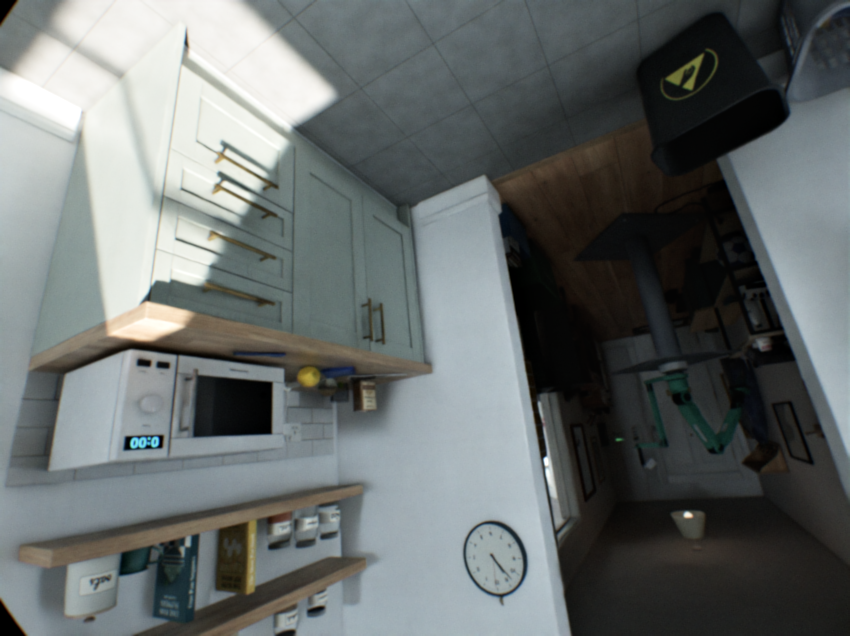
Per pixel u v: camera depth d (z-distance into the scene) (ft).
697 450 17.490
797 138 4.467
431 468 5.764
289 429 5.659
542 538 4.837
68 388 3.495
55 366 3.503
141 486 4.120
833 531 8.839
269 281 3.865
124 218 3.239
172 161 3.270
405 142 5.530
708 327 12.526
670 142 4.890
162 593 3.855
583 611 7.962
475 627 4.975
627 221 8.325
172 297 3.004
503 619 4.839
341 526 6.290
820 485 8.983
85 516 3.673
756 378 12.219
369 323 4.924
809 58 4.312
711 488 16.944
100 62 3.959
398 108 4.954
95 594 3.169
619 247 9.524
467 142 5.664
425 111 5.047
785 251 4.292
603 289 12.501
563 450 12.327
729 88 3.855
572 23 4.135
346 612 5.904
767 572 8.677
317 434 6.338
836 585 7.486
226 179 3.706
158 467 4.277
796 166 4.414
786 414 10.083
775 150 4.548
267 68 4.241
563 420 12.656
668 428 18.225
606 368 20.102
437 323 6.271
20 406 3.452
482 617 4.962
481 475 5.384
